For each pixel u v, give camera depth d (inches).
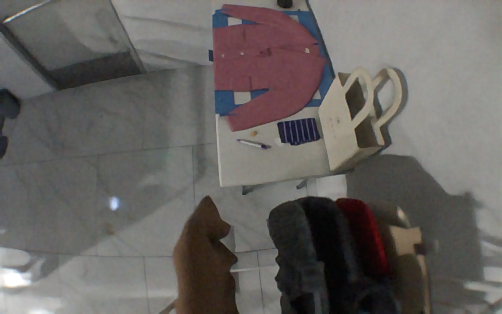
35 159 70.34
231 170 41.91
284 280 29.86
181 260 14.83
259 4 55.40
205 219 19.03
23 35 52.21
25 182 67.41
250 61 48.69
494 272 14.37
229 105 45.68
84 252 61.94
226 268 20.19
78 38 61.72
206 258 15.61
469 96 17.72
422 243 13.90
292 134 44.00
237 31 51.21
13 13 43.50
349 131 33.55
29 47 57.54
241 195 69.73
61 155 71.30
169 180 70.33
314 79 47.57
